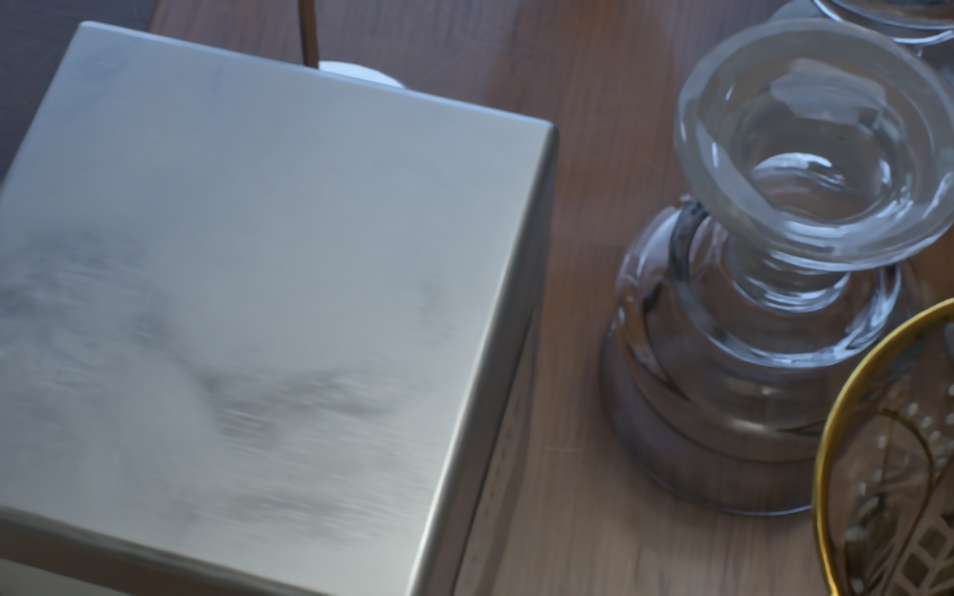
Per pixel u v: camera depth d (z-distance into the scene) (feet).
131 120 1.020
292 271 0.970
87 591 0.989
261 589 0.880
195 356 0.942
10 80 2.797
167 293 0.961
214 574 0.882
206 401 0.929
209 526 0.893
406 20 1.657
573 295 1.509
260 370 0.939
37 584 1.004
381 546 0.890
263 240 0.980
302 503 0.900
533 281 1.076
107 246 0.976
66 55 1.044
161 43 1.049
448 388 0.936
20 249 0.974
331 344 0.948
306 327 0.953
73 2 2.881
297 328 0.952
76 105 1.025
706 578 1.381
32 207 0.988
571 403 1.457
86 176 0.999
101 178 0.999
